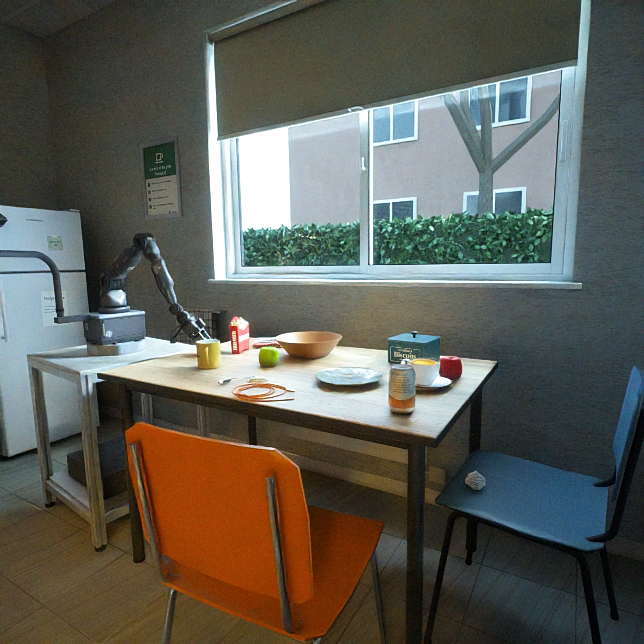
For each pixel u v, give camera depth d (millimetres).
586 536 1044
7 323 2351
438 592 1226
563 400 1662
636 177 1460
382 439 1034
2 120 2864
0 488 2191
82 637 1304
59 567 1609
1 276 2365
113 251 2951
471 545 1565
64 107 3020
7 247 2381
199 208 2495
